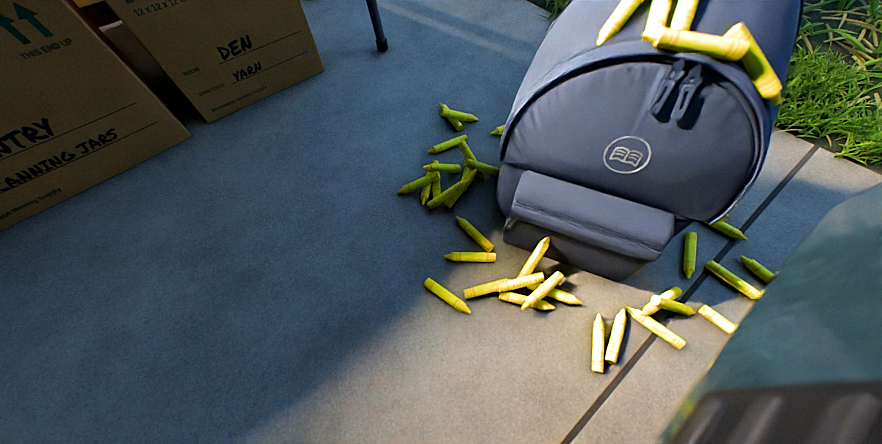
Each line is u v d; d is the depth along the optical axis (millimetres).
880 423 121
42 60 546
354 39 925
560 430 472
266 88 802
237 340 541
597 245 497
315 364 521
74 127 619
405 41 916
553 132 430
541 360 517
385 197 669
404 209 655
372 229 635
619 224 464
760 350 217
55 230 648
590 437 467
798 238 607
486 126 756
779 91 338
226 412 492
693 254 578
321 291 578
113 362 530
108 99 624
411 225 637
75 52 562
